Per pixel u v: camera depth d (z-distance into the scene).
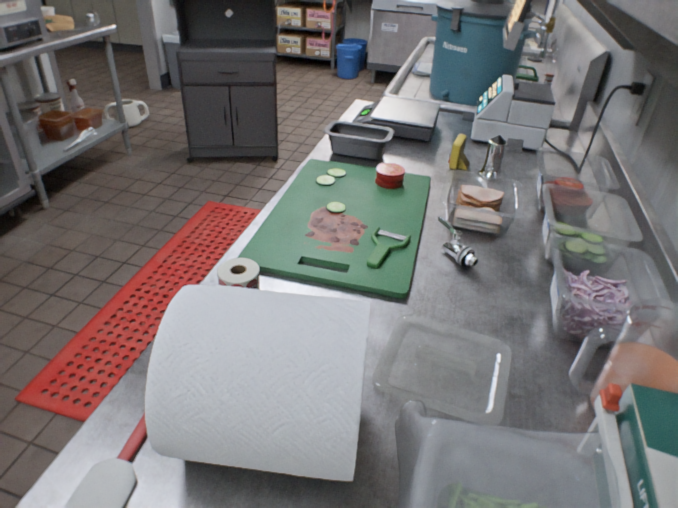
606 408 0.486
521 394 0.635
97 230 2.537
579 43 1.617
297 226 0.931
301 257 0.854
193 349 0.441
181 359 0.437
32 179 2.473
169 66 4.504
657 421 0.453
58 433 1.543
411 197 1.050
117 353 1.841
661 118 0.959
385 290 0.785
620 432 0.490
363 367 0.433
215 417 0.431
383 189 1.074
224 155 3.236
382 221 0.961
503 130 1.325
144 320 1.983
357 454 0.554
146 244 2.452
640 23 0.547
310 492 0.513
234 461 0.459
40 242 2.423
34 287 2.133
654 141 0.975
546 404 0.623
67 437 1.533
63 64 5.241
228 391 0.430
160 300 2.089
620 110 1.232
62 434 1.541
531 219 1.021
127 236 2.504
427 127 1.325
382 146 1.192
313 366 0.433
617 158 1.073
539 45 2.117
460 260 0.852
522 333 0.732
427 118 1.345
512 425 0.595
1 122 2.238
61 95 3.420
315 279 0.809
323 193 1.046
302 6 5.260
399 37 4.697
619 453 0.453
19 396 1.637
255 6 3.059
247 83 2.976
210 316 0.462
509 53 1.616
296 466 0.448
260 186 3.026
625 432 0.478
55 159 2.686
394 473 0.536
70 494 0.495
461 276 0.844
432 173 1.184
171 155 3.352
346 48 5.188
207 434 0.437
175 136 3.637
